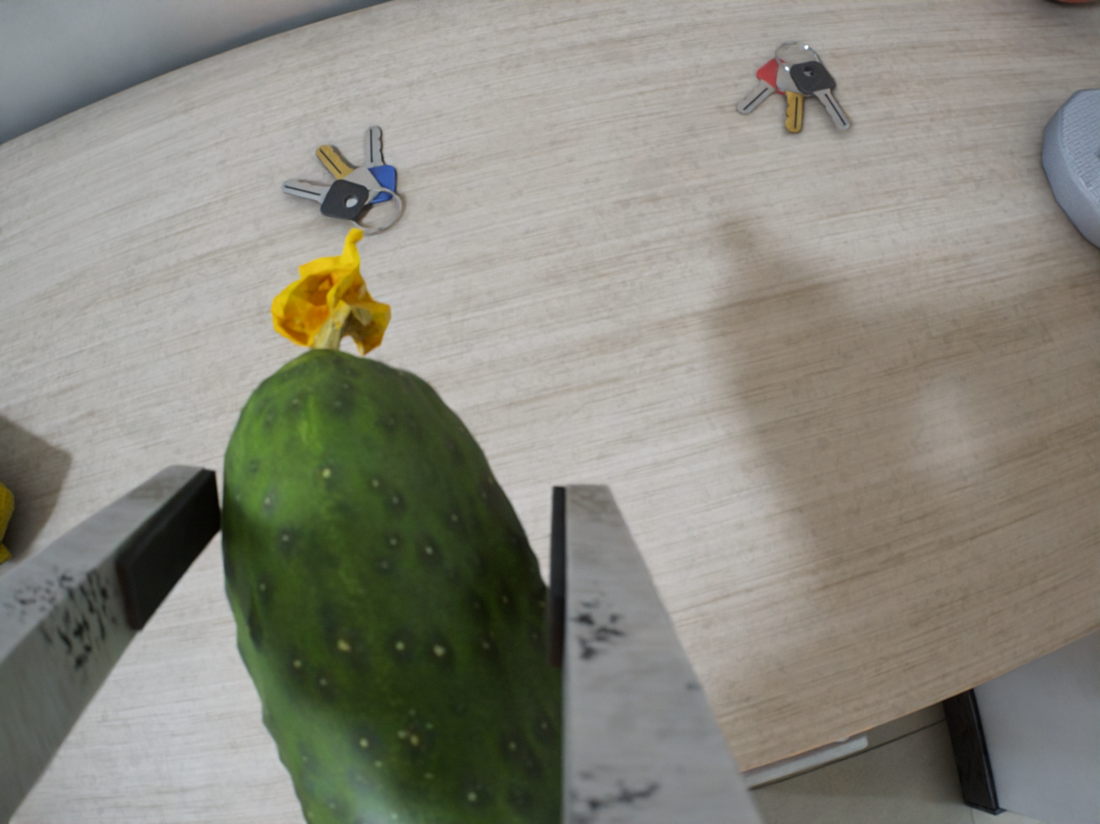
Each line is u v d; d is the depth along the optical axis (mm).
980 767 897
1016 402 292
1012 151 328
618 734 65
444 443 117
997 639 265
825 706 262
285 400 111
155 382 308
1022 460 285
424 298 314
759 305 308
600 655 77
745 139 331
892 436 290
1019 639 264
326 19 364
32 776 68
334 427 108
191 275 322
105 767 261
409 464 110
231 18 355
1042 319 302
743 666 268
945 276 309
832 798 977
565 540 105
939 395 294
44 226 336
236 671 273
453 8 361
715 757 62
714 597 276
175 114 351
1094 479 281
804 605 273
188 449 299
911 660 265
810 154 328
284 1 357
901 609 271
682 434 294
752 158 328
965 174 324
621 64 346
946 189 322
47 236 334
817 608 273
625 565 96
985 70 343
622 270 314
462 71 348
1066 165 302
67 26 317
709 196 323
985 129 332
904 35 350
